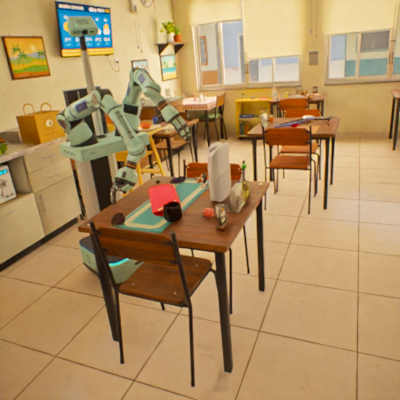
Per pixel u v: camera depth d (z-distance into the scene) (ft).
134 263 8.289
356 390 5.482
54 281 8.987
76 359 6.543
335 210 11.373
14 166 10.023
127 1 16.842
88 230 5.905
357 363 5.936
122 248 5.388
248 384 5.743
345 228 10.229
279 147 19.044
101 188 8.722
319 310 7.189
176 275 6.126
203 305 7.639
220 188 6.322
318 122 12.126
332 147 12.910
